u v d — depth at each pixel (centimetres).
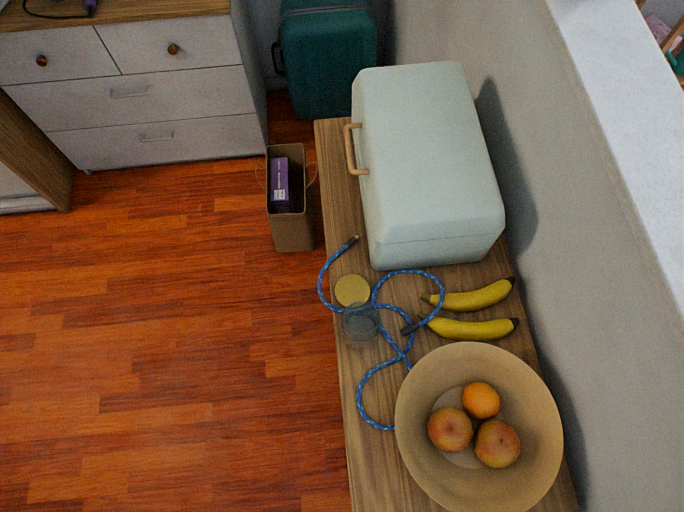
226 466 153.6
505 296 80.9
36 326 175.1
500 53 83.7
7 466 154.9
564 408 72.9
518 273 85.5
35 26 132.8
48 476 153.4
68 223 193.6
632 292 53.6
